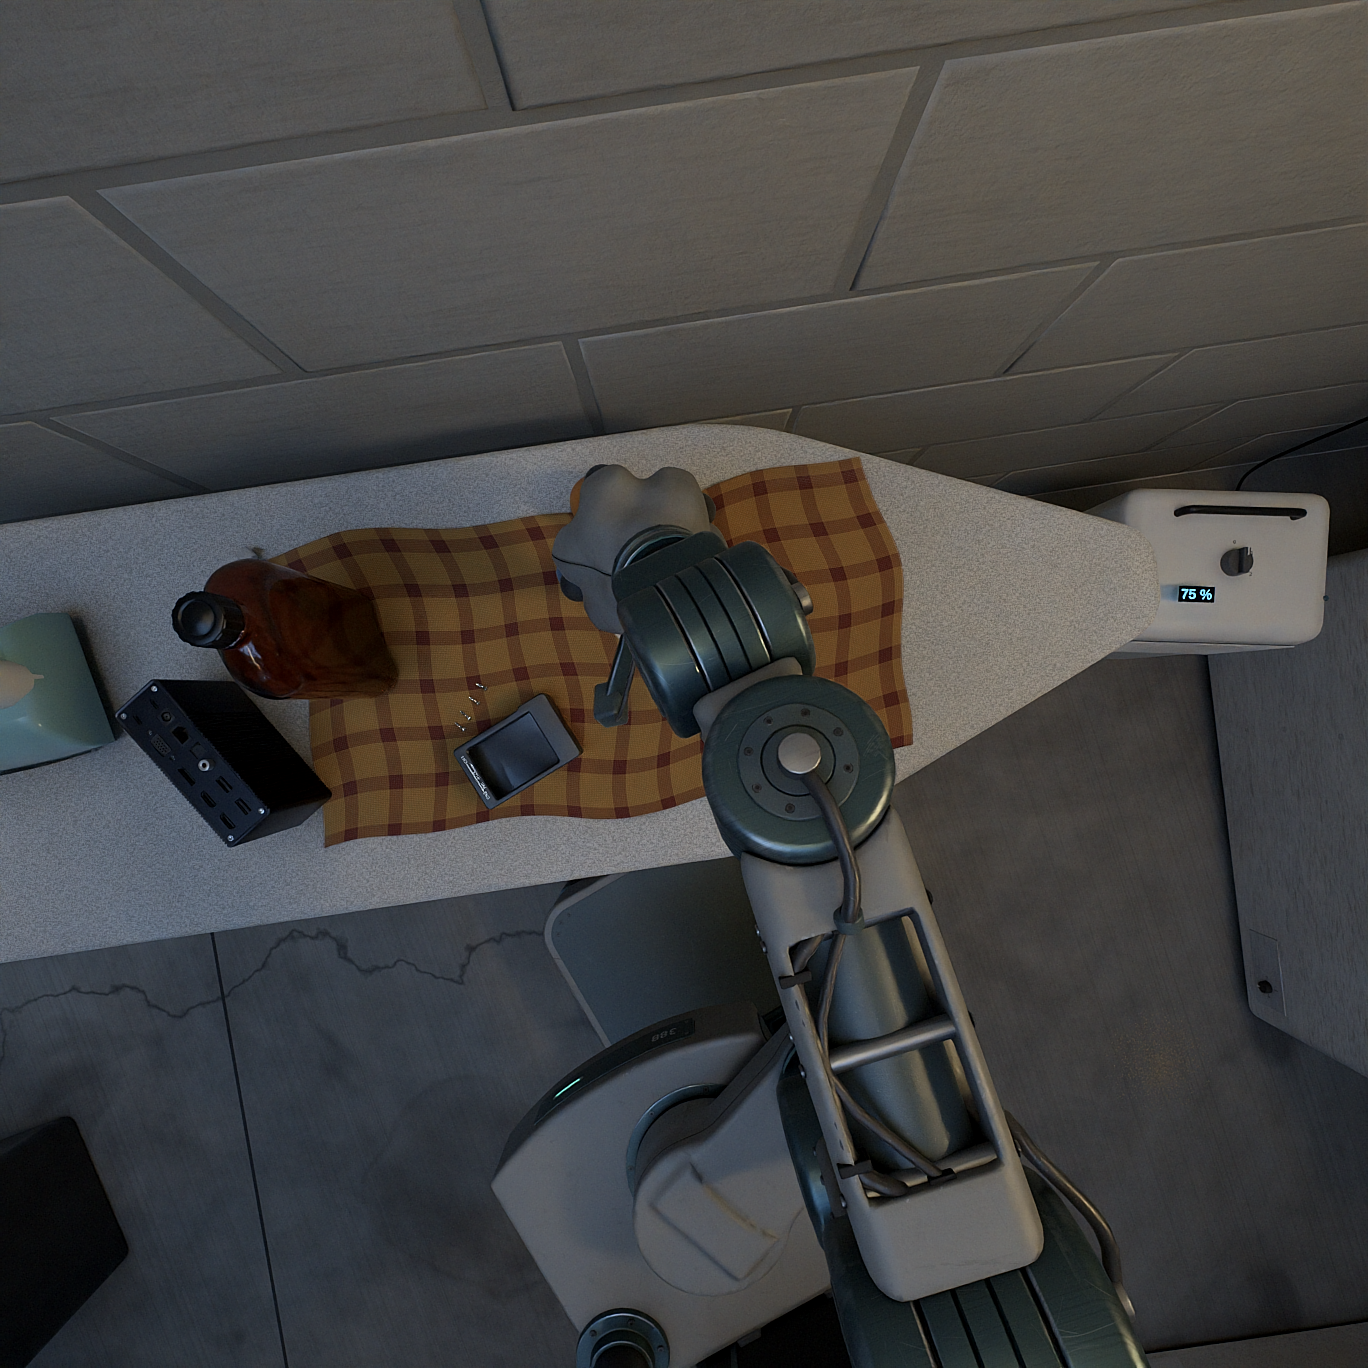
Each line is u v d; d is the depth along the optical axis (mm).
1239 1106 1544
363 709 627
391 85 343
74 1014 1528
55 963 1524
